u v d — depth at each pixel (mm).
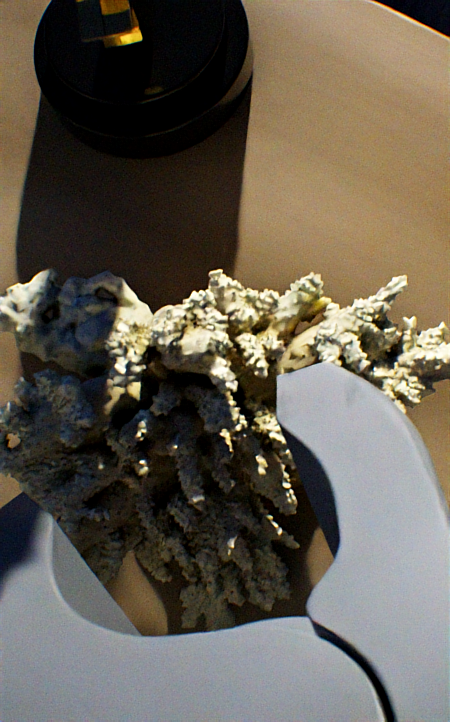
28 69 253
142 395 202
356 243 245
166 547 209
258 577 217
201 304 191
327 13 249
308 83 248
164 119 228
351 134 246
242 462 204
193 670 99
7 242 251
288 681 92
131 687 100
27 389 202
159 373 199
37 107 252
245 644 100
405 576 100
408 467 119
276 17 249
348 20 248
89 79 218
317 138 247
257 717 89
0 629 120
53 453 200
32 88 253
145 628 244
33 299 207
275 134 248
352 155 246
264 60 249
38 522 150
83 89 217
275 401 213
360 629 96
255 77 249
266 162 248
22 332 203
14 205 251
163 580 223
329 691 89
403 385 210
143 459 193
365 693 87
